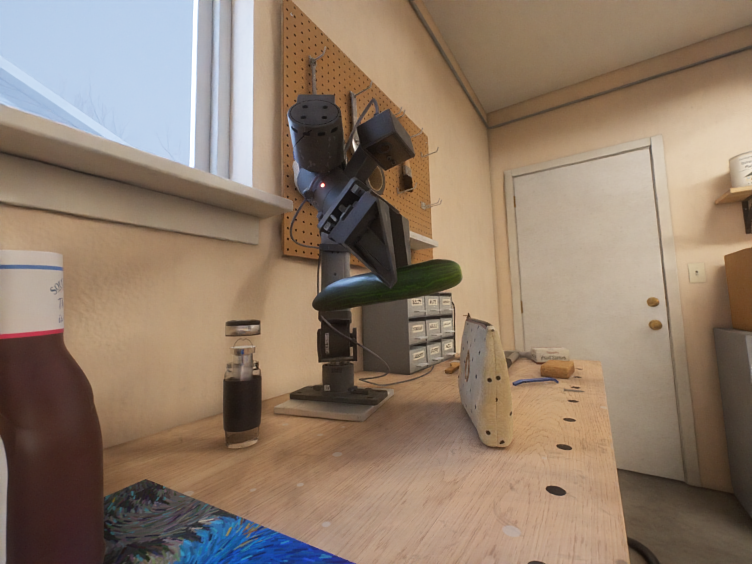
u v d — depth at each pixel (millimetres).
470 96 2233
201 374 605
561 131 2375
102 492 233
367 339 1005
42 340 231
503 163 2584
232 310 667
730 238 1871
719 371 1841
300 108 373
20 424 201
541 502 318
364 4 1190
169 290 570
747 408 1528
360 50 1145
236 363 481
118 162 447
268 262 750
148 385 533
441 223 1669
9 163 413
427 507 315
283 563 250
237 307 677
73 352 460
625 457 2067
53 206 444
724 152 1906
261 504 328
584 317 2230
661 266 2028
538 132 2458
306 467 402
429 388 767
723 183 1900
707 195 1934
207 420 586
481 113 2543
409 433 500
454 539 271
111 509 326
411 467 394
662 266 2029
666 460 1962
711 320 1893
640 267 2083
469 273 1996
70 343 458
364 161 409
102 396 483
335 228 377
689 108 2001
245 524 297
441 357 1081
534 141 2470
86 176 476
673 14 1799
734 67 1905
